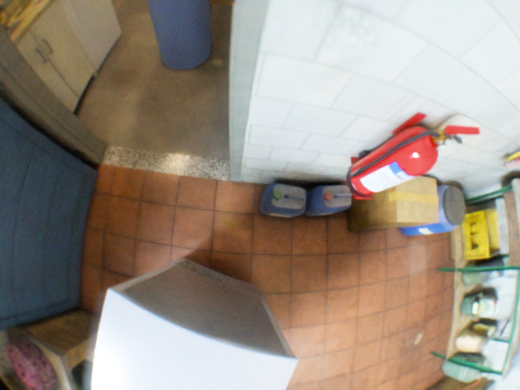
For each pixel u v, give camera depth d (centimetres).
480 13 22.0
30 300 33.2
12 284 25.1
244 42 36.0
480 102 45.4
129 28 155.3
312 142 77.5
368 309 122.1
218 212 124.0
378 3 26.7
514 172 110.4
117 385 20.1
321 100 53.7
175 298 47.7
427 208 101.0
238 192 131.5
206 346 32.9
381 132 68.0
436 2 23.6
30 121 52.7
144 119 130.8
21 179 42.5
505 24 21.3
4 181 31.8
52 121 60.3
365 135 70.7
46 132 65.0
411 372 104.4
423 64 37.7
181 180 124.5
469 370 77.4
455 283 122.2
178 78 148.8
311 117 61.6
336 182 129.6
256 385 31.1
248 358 33.9
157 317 32.5
